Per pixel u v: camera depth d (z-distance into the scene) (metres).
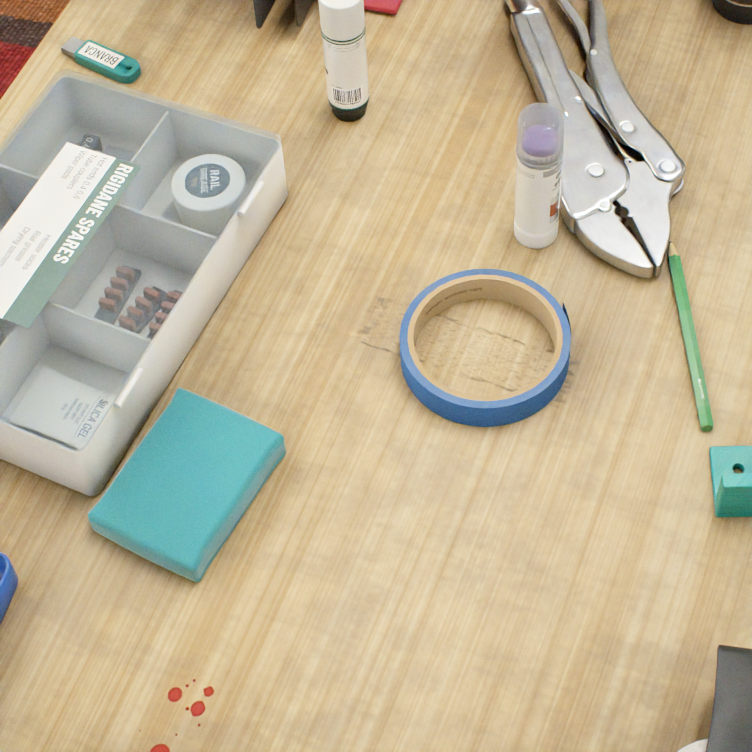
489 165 0.971
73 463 0.828
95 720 0.784
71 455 0.821
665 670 0.786
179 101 1.013
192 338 0.900
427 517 0.840
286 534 0.838
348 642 0.803
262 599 0.818
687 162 0.967
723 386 0.876
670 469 0.849
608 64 0.993
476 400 0.857
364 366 0.894
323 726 0.778
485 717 0.777
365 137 0.988
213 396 0.888
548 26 1.013
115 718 0.785
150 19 1.057
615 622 0.802
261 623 0.811
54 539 0.842
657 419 0.867
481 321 0.908
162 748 0.775
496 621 0.805
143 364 0.851
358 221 0.951
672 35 1.028
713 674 0.783
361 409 0.879
